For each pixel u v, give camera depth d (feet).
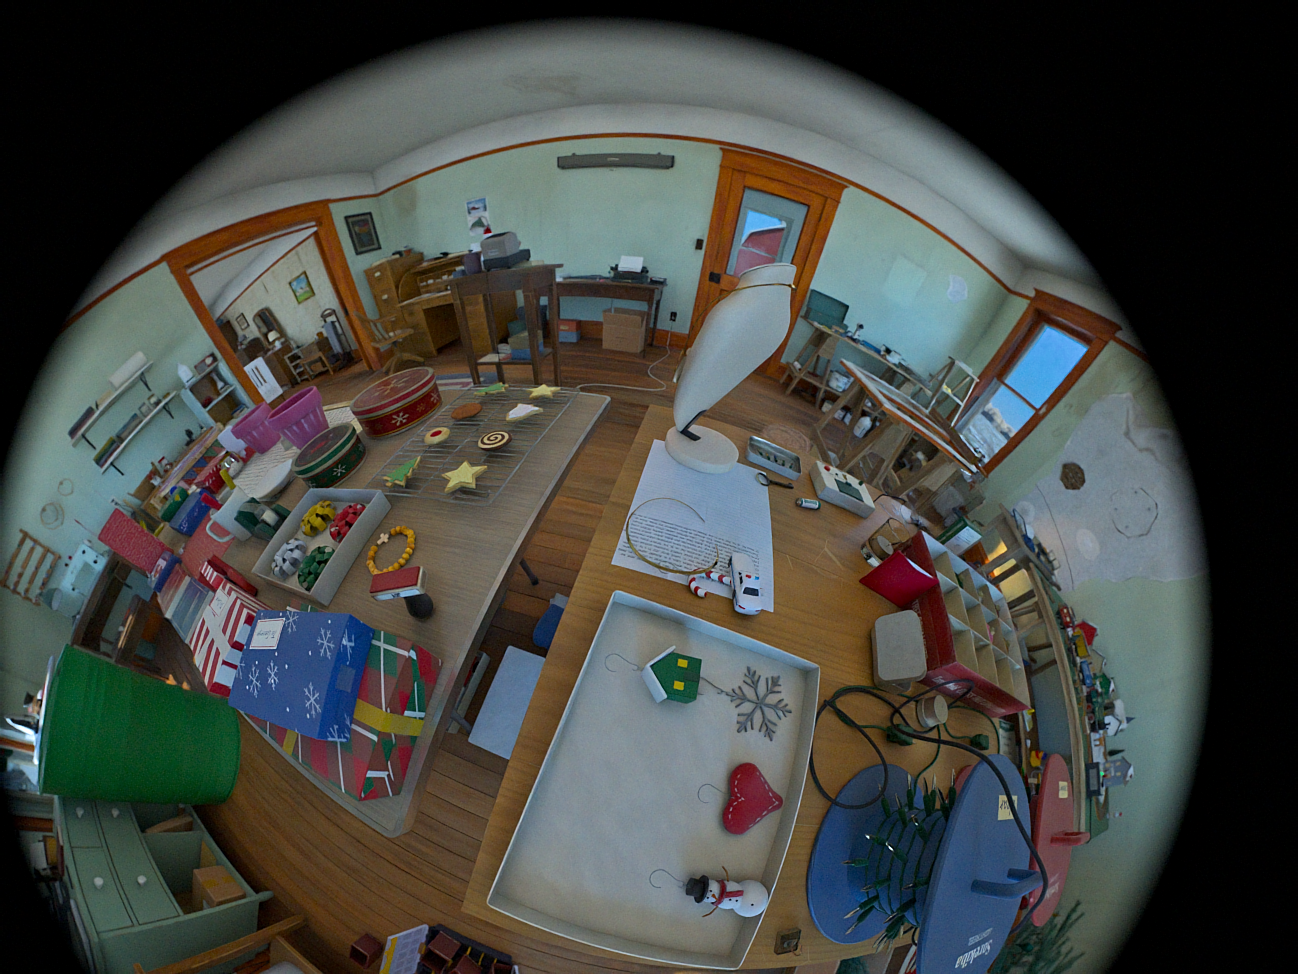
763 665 0.971
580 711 0.901
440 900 2.267
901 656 0.830
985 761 0.361
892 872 0.478
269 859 2.056
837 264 3.315
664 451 1.440
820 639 1.027
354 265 4.083
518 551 1.077
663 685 0.846
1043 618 1.618
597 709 0.905
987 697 0.754
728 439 1.441
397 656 0.692
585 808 0.787
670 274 5.624
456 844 2.556
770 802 0.755
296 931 1.688
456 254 4.971
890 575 1.009
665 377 6.711
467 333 3.644
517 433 1.389
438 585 1.002
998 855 0.249
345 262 3.709
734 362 0.845
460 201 3.412
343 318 7.271
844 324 4.535
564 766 0.835
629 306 7.035
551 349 4.464
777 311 0.634
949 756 0.801
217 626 0.595
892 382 5.365
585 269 5.972
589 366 6.887
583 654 0.984
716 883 0.645
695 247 4.548
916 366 4.591
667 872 0.681
